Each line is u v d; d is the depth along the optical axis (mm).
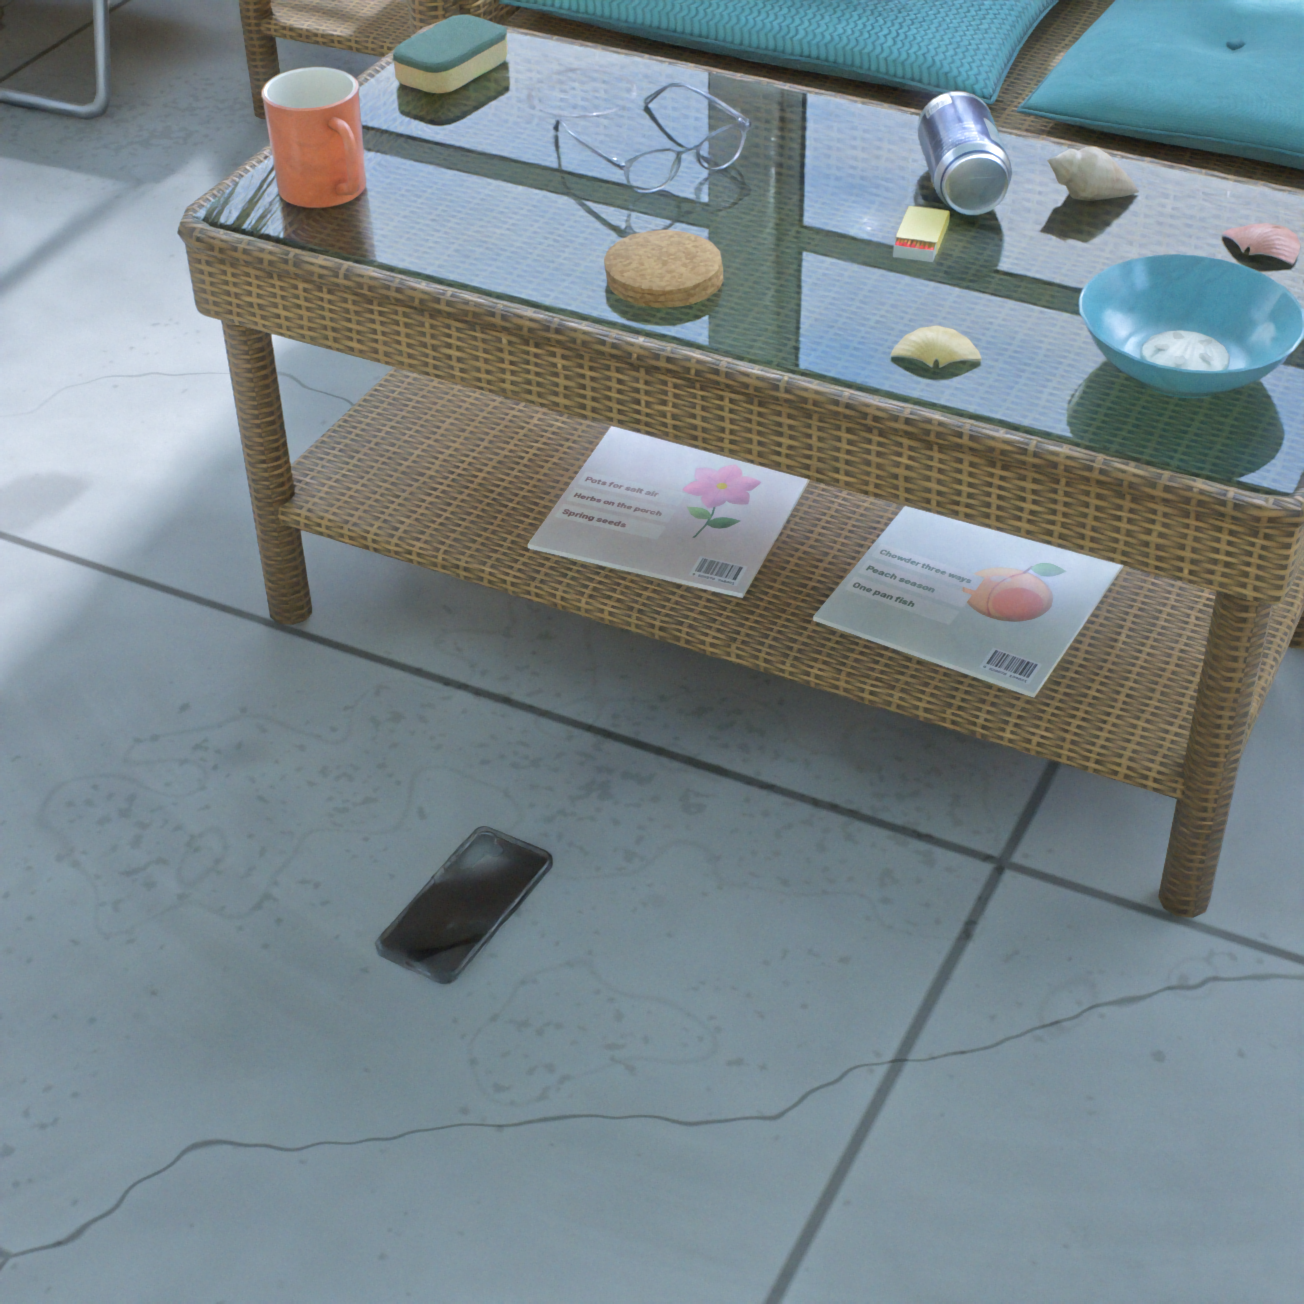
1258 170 2243
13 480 2377
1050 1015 1788
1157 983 1812
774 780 2003
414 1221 1646
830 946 1849
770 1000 1805
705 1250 1623
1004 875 1908
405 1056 1766
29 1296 1600
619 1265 1614
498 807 1982
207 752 2043
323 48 3181
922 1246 1622
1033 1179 1666
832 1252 1620
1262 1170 1668
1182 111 2219
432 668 2129
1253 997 1799
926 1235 1629
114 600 2216
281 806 1987
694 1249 1623
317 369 2533
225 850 1945
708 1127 1708
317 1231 1640
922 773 2007
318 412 2466
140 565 2259
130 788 2007
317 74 1901
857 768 2013
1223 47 2301
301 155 1868
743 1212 1648
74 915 1888
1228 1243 1619
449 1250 1626
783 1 2392
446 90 2064
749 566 2000
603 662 2132
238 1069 1758
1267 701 2074
